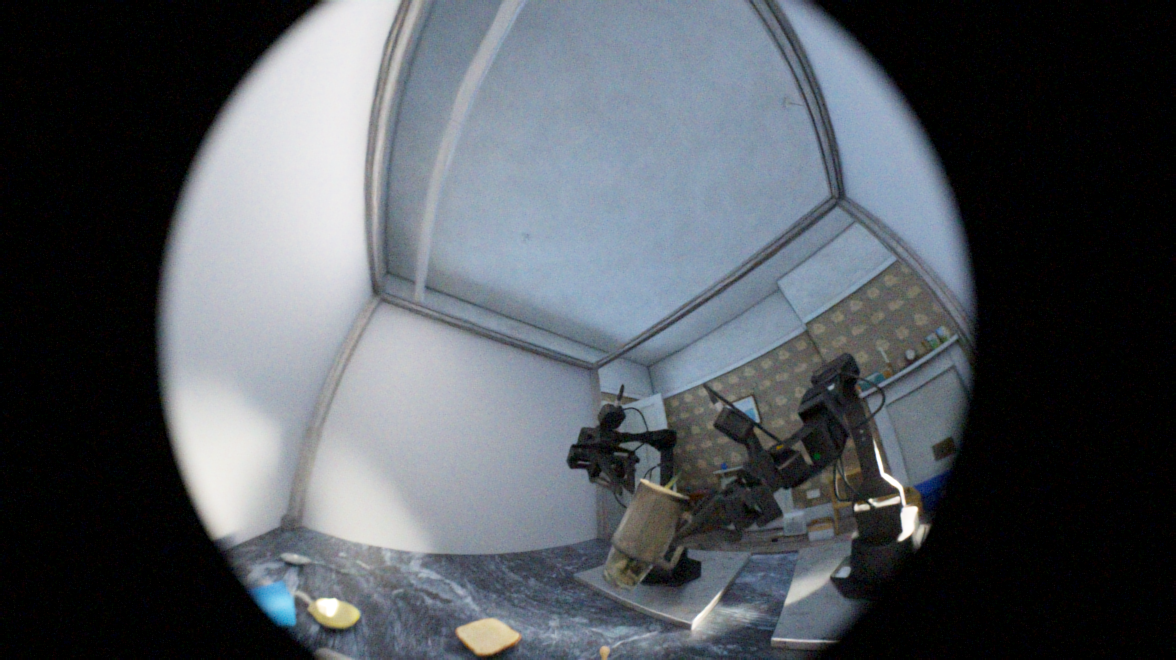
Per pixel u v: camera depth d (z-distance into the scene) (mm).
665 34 557
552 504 791
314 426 419
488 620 202
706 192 1440
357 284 588
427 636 127
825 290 1539
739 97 772
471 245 1928
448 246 1913
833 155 256
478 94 900
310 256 305
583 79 863
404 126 966
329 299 441
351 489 422
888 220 194
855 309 1198
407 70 646
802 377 1750
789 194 1253
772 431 1872
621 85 880
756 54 482
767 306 2379
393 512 467
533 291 2467
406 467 575
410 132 1015
